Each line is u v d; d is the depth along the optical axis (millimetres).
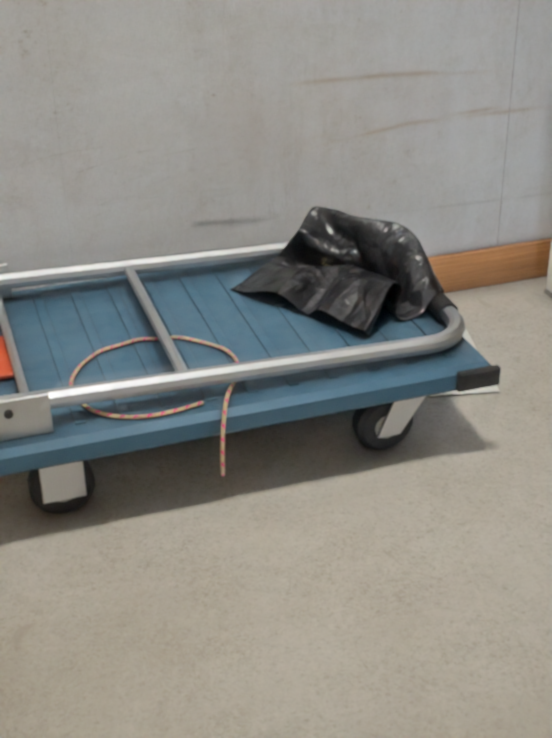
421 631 1200
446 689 1131
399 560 1299
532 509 1376
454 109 1733
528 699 1119
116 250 1669
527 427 1529
